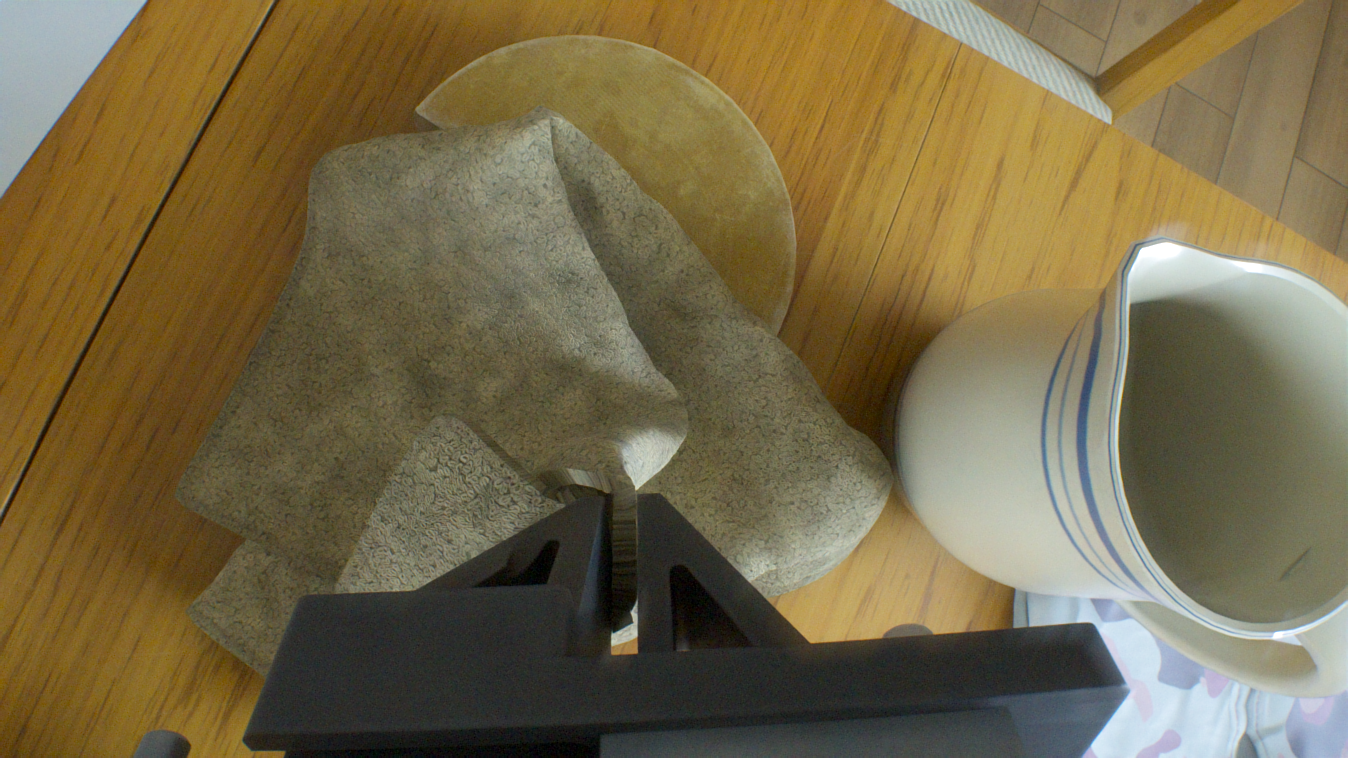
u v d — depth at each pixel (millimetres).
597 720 67
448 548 145
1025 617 265
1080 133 290
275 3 248
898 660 70
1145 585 151
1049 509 172
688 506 227
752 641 100
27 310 227
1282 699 273
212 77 241
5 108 230
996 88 286
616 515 125
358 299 236
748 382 224
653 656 72
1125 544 147
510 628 75
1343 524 165
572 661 72
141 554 226
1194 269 158
